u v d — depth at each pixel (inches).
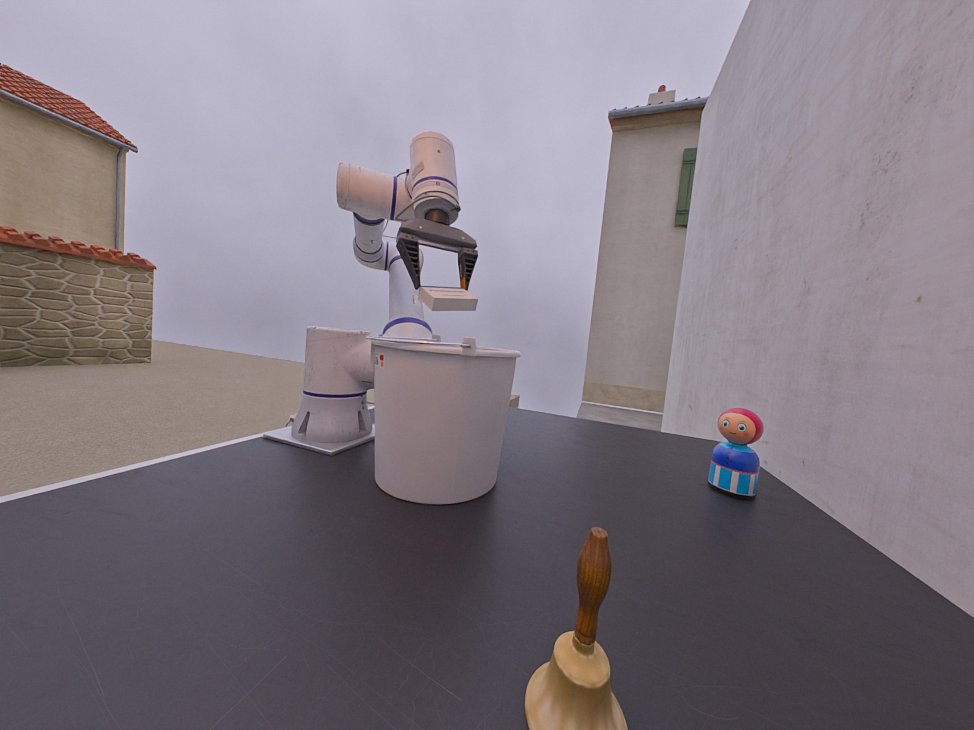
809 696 11.36
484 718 9.77
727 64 79.24
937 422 21.46
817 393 33.40
